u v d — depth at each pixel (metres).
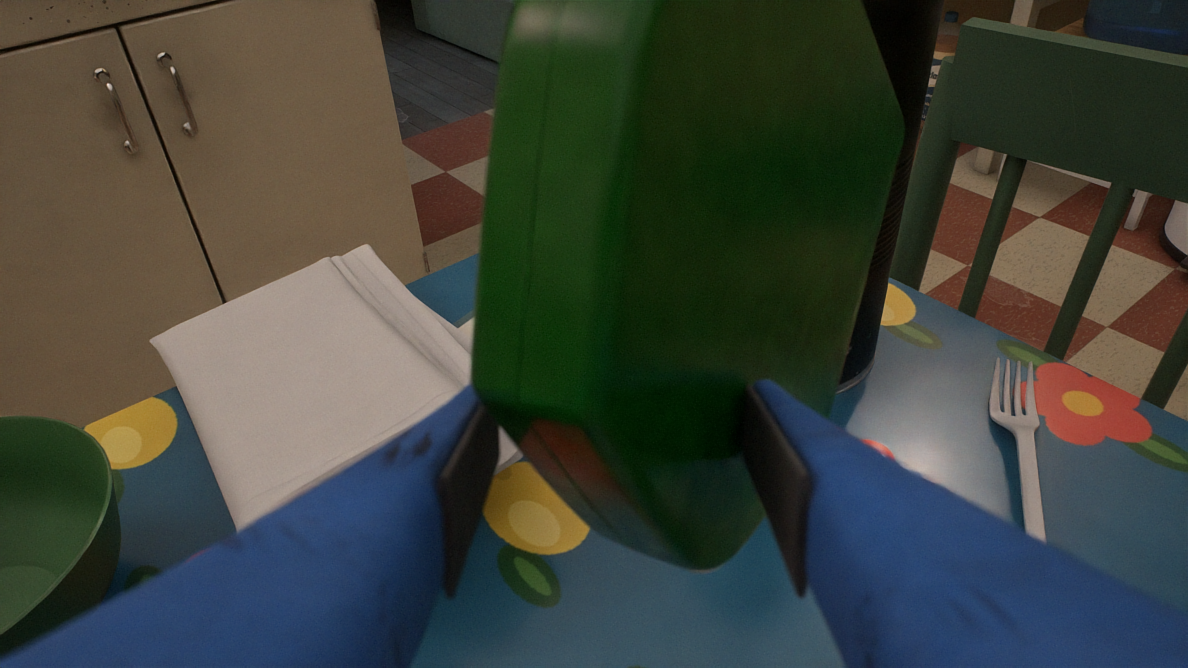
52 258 1.221
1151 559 0.346
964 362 0.448
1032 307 1.734
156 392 1.418
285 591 0.062
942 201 0.604
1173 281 1.783
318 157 1.412
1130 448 0.394
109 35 1.140
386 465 0.089
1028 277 1.818
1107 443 0.397
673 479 0.109
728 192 0.107
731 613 0.335
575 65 0.090
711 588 0.344
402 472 0.087
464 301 0.513
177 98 1.230
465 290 0.522
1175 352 0.520
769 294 0.124
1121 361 1.590
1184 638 0.055
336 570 0.066
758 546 0.360
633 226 0.091
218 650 0.054
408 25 3.380
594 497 0.111
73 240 1.228
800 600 0.338
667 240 0.097
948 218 2.025
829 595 0.079
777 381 0.133
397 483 0.084
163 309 1.360
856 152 0.144
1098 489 0.376
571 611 0.339
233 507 0.309
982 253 0.594
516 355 0.096
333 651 0.058
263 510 0.294
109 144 1.201
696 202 0.101
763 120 0.112
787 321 0.131
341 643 0.059
